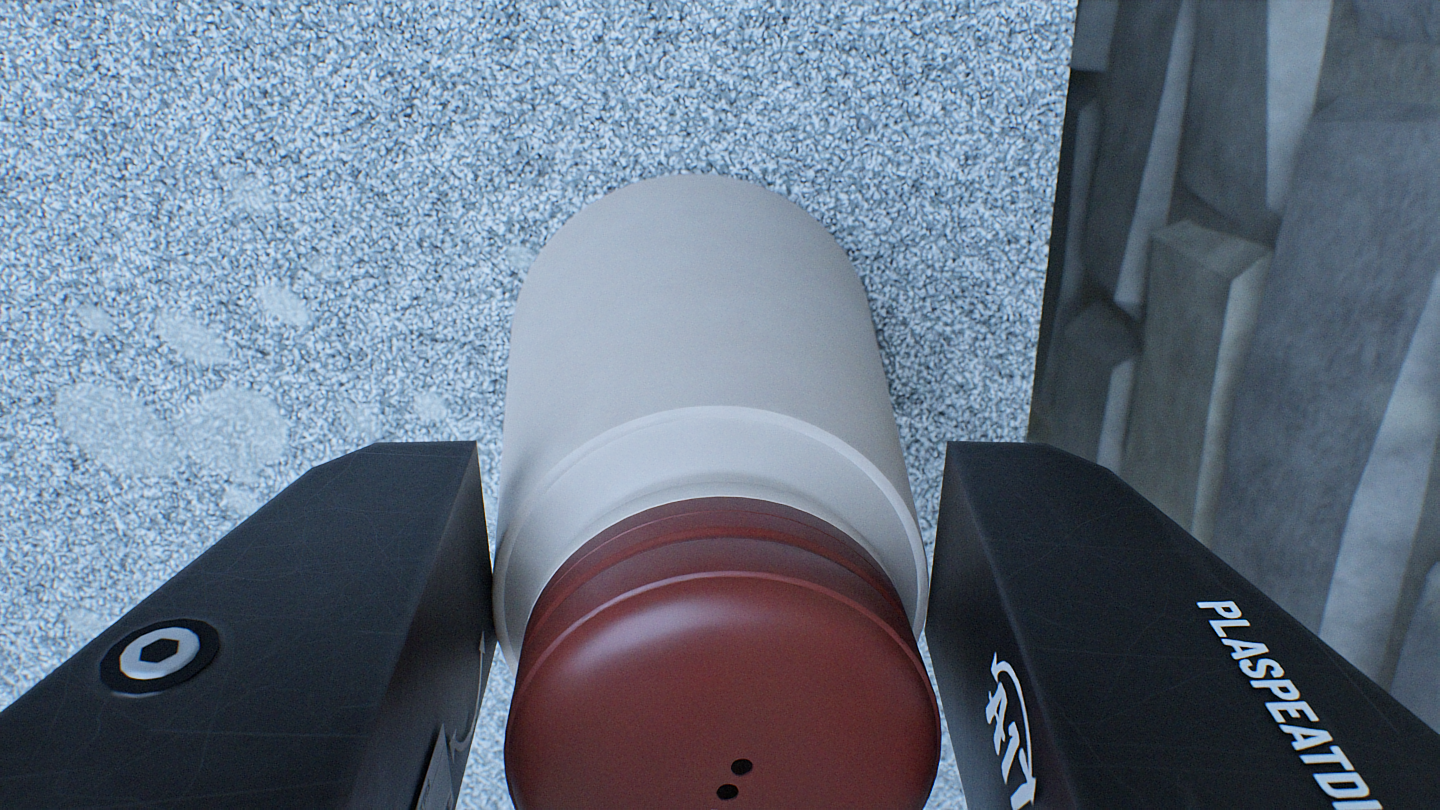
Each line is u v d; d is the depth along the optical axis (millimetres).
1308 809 74
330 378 193
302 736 78
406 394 195
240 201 181
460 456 110
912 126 183
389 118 177
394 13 171
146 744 77
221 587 92
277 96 175
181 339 189
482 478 203
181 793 74
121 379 191
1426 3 449
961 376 201
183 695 82
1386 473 471
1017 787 88
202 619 89
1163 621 90
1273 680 84
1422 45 462
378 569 95
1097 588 94
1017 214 190
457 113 177
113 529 202
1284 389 530
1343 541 487
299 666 84
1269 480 541
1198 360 622
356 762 76
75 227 181
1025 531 101
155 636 86
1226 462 581
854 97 180
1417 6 454
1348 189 494
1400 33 473
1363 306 481
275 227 183
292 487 106
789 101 180
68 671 84
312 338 190
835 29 176
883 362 199
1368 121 484
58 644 211
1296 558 520
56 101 173
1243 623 90
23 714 80
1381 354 469
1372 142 481
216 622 89
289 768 76
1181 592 93
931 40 177
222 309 187
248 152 178
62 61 171
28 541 202
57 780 75
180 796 73
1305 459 513
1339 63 519
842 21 175
